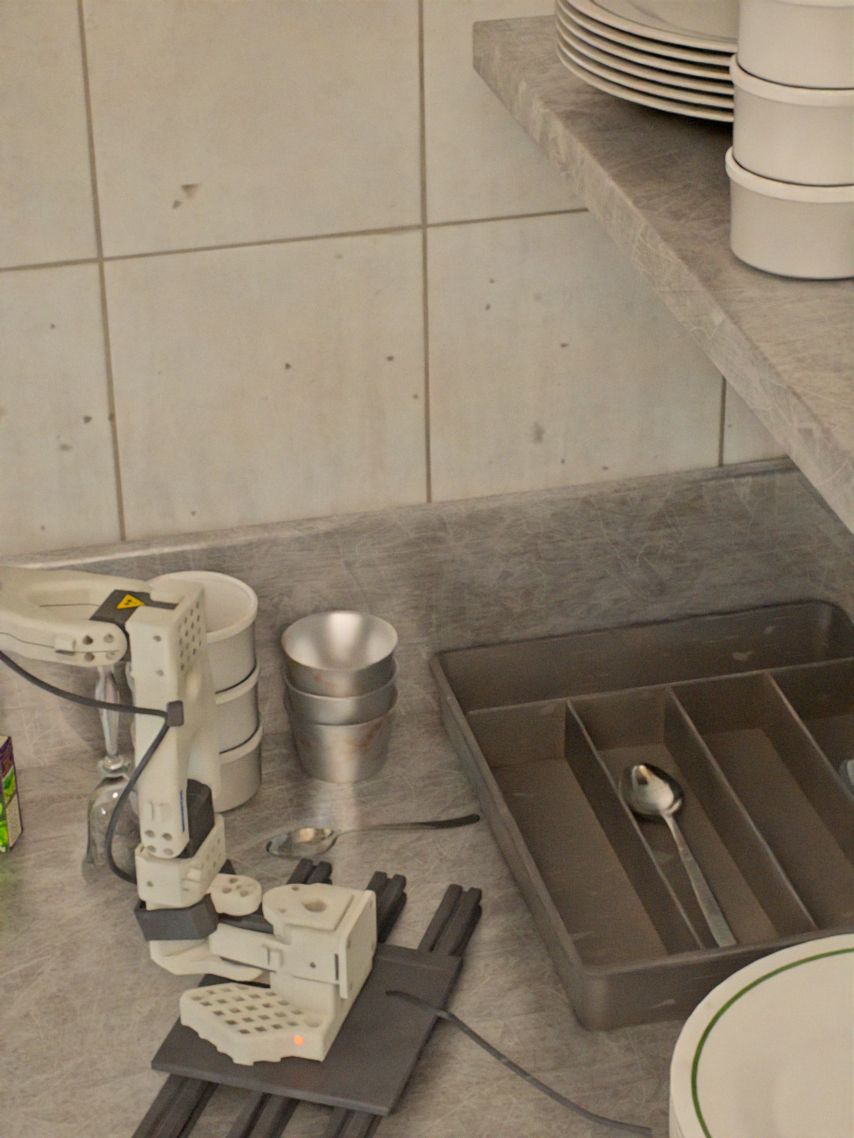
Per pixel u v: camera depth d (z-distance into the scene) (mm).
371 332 1665
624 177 1311
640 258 1272
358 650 1718
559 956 1505
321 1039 1411
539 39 1509
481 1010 1497
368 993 1470
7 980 1528
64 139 1558
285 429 1683
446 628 1750
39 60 1532
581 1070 1450
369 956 1446
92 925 1573
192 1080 1416
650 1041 1471
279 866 1623
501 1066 1454
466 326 1679
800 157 1162
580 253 1674
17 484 1657
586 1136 1403
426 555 1720
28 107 1544
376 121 1600
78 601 1392
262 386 1665
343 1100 1392
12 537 1674
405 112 1601
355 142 1603
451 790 1694
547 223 1659
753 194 1185
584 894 1588
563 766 1711
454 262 1656
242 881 1438
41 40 1527
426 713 1776
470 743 1650
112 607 1363
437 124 1610
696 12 1406
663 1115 1416
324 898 1428
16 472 1653
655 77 1328
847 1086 1380
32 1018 1497
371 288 1651
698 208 1273
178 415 1661
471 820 1659
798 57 1141
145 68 1550
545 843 1635
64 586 1388
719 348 1172
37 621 1353
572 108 1403
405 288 1657
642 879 1569
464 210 1641
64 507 1672
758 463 1764
